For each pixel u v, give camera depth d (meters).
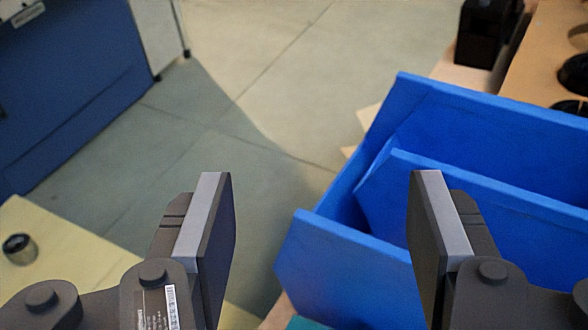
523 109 0.476
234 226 0.147
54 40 1.841
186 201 0.133
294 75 2.358
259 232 1.783
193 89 2.350
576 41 0.845
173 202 0.133
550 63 0.732
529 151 0.501
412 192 0.137
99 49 2.017
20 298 0.097
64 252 1.627
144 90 2.308
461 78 0.835
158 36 2.297
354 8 2.699
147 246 1.782
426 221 0.119
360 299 0.461
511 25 0.893
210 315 0.115
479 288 0.096
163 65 2.379
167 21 2.315
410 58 2.373
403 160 0.447
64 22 1.852
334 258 0.438
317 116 2.159
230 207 0.140
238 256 1.724
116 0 2.032
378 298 0.444
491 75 0.834
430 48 2.412
